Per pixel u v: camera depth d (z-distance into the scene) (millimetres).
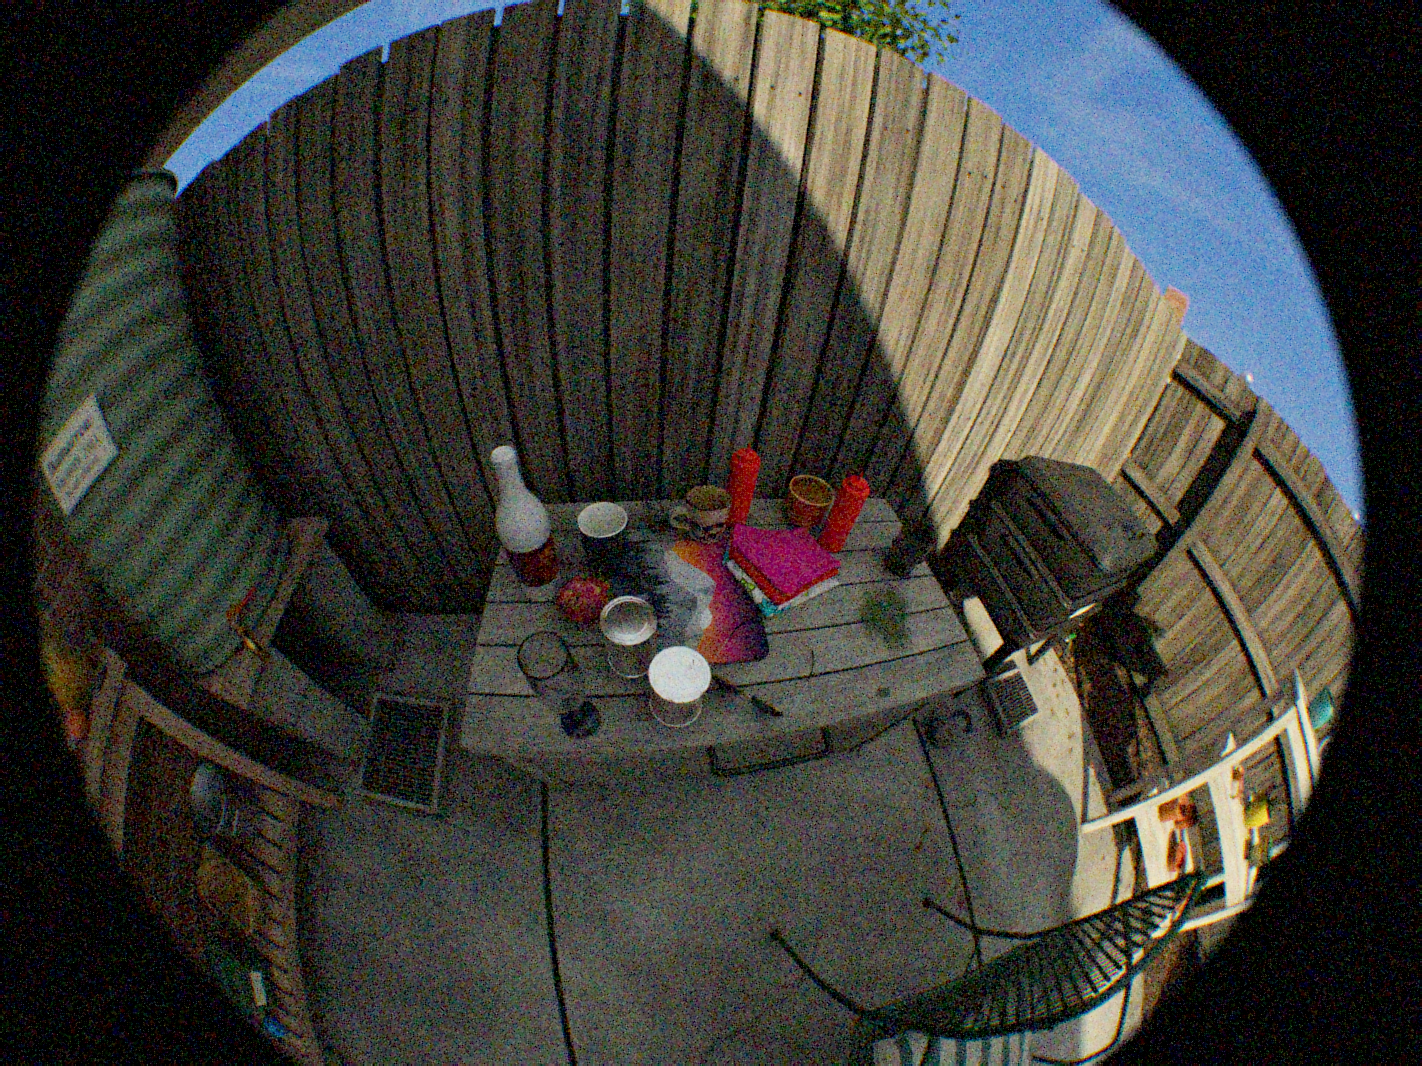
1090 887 406
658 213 497
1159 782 405
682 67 297
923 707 681
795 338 694
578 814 778
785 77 311
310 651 854
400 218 386
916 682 554
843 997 267
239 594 384
